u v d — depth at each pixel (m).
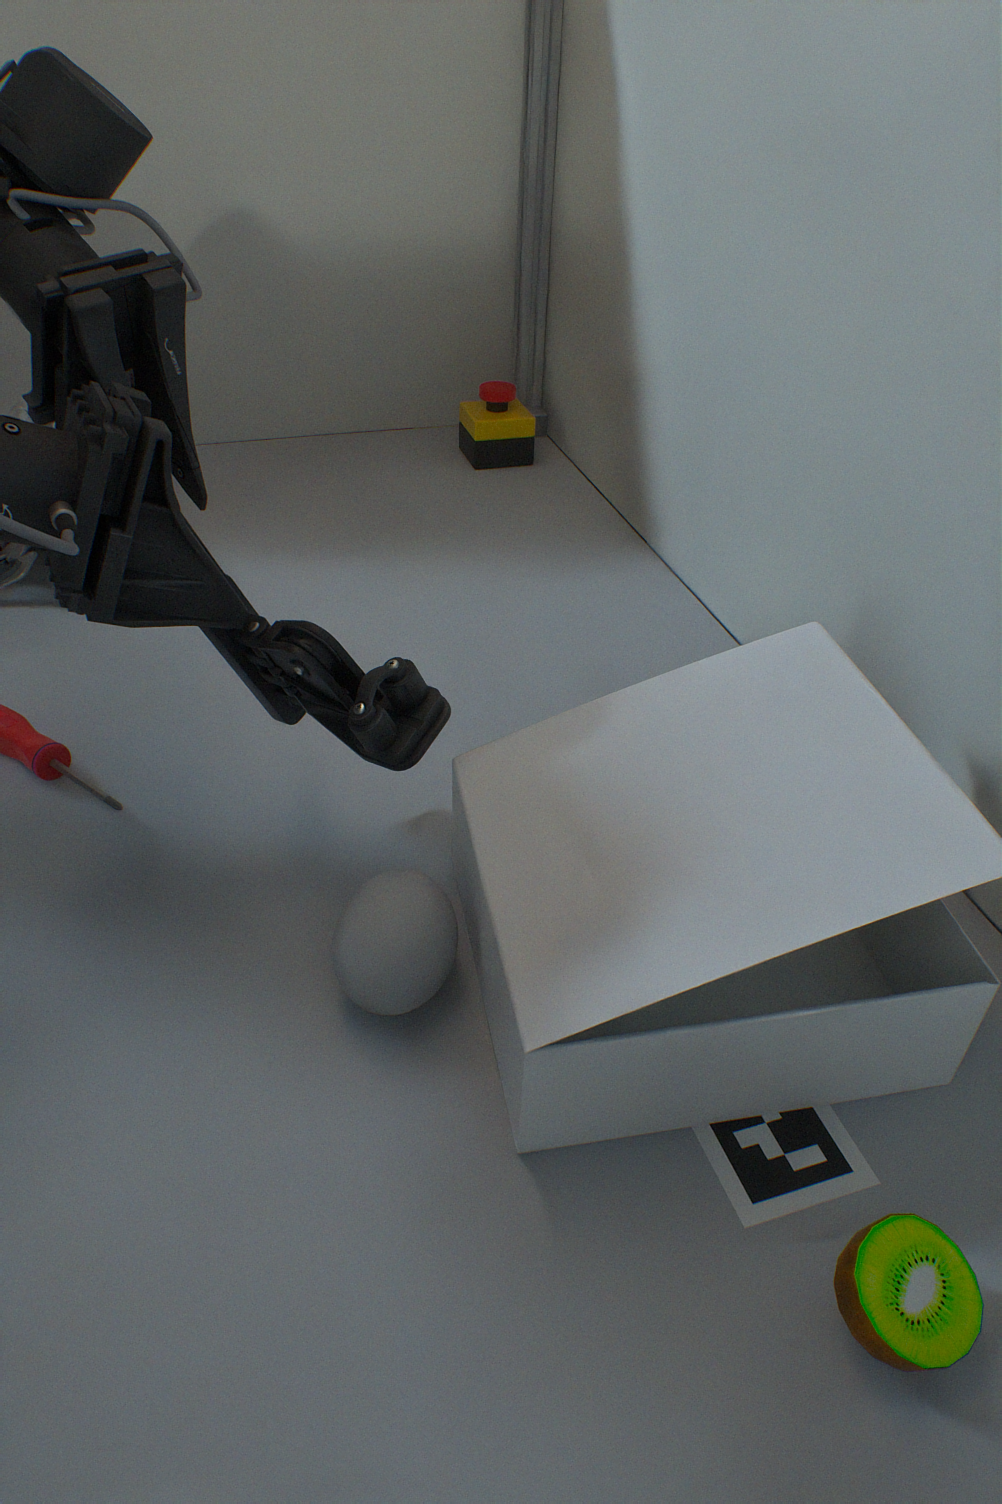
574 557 0.950
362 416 1.186
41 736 0.669
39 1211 0.435
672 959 0.426
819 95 0.624
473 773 0.558
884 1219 0.398
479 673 0.787
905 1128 0.481
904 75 0.550
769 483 0.754
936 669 0.606
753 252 0.725
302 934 0.568
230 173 1.001
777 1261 0.428
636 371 0.944
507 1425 0.375
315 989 0.538
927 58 0.531
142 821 0.639
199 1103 0.481
